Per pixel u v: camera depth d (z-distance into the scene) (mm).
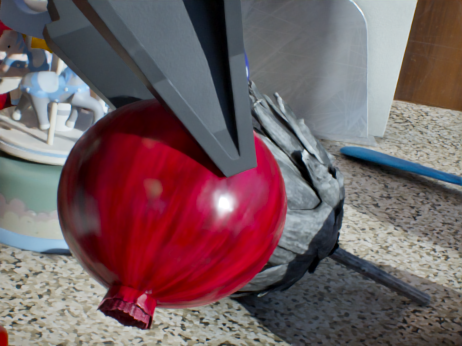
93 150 372
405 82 1045
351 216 635
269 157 383
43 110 519
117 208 361
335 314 525
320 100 742
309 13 719
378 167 715
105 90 432
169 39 351
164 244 360
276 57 729
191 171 360
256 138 384
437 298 557
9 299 488
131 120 373
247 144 359
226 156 358
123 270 368
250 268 378
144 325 384
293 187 487
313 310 525
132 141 366
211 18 354
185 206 358
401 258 594
